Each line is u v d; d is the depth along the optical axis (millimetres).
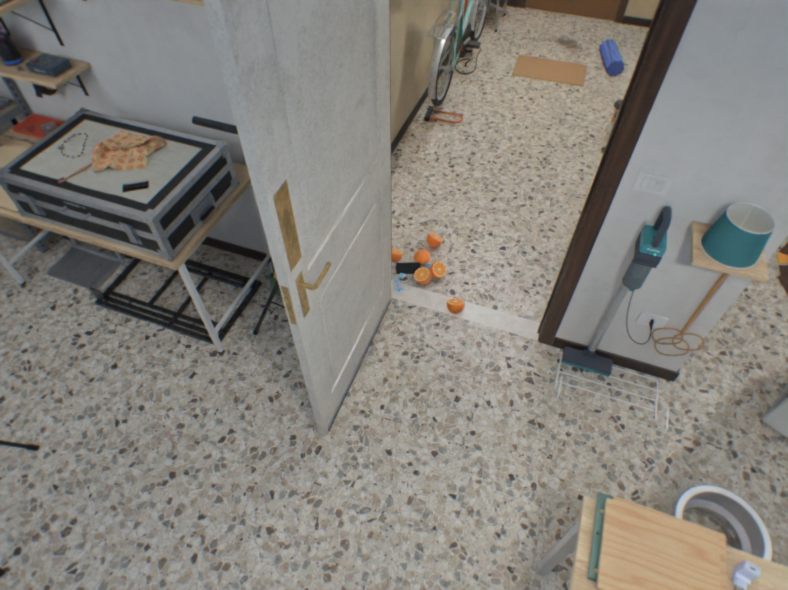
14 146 2618
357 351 2559
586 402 2554
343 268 2036
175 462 2358
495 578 2063
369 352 2735
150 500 2251
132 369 2666
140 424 2475
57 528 2178
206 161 2195
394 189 3578
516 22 5234
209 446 2407
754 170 1726
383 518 2207
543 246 3234
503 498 2261
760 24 1430
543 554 2119
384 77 1879
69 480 2305
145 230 2038
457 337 2797
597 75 4569
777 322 2866
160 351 2736
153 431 2453
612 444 2418
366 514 2217
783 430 2393
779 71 1495
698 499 2161
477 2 3904
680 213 1938
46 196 2116
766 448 2407
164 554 2116
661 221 1922
